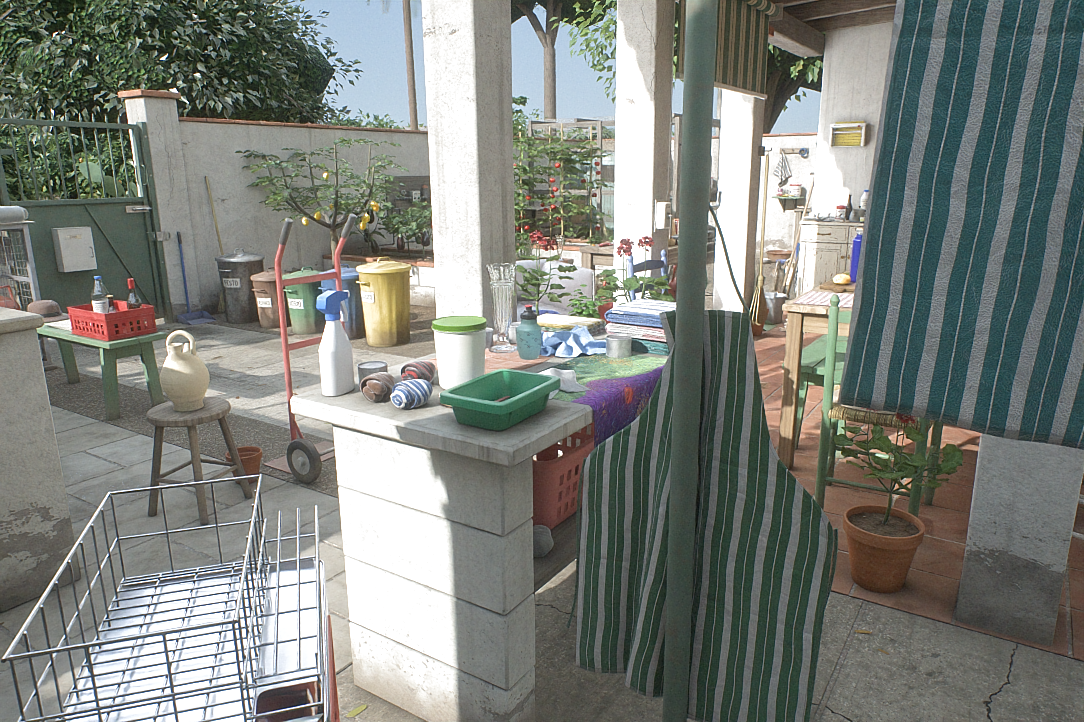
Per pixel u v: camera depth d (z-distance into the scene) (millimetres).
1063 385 830
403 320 5787
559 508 2104
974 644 2119
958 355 879
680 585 1373
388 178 6919
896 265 890
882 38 6493
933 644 2120
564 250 8819
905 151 856
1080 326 810
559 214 8857
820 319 3154
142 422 4069
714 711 1446
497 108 2890
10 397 2252
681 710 1441
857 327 922
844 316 2642
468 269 2960
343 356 1760
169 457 3565
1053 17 758
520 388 1693
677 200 10068
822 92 6846
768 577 1328
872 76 6597
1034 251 804
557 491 1948
